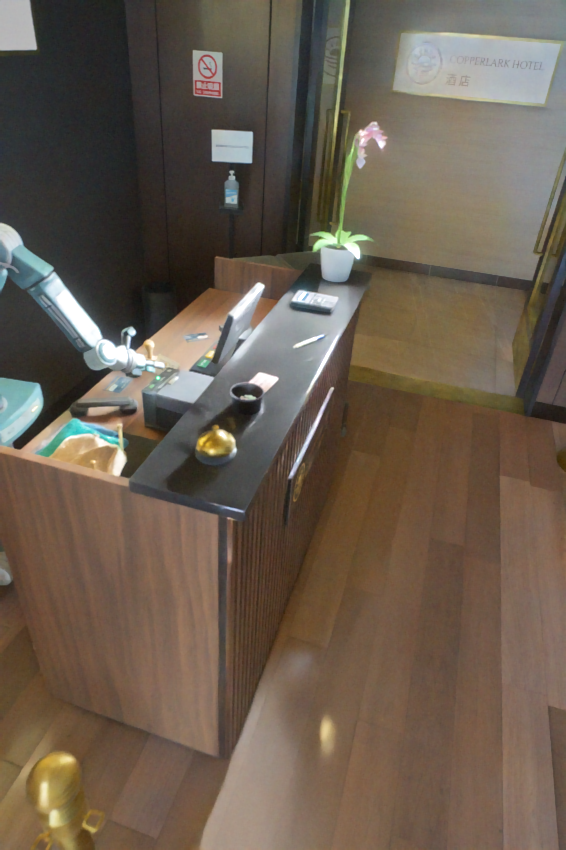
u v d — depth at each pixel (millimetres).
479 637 2139
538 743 1828
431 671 2013
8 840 1532
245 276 2300
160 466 1162
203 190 3292
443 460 3023
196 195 3320
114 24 2860
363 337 4184
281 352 1600
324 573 2347
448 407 3459
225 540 1151
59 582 1419
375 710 1885
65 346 3048
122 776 1677
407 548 2489
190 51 2928
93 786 1651
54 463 1197
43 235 2696
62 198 2768
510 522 2662
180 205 3382
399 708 1896
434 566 2413
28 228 2591
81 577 1378
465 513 2695
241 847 1550
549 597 2314
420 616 2201
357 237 2052
